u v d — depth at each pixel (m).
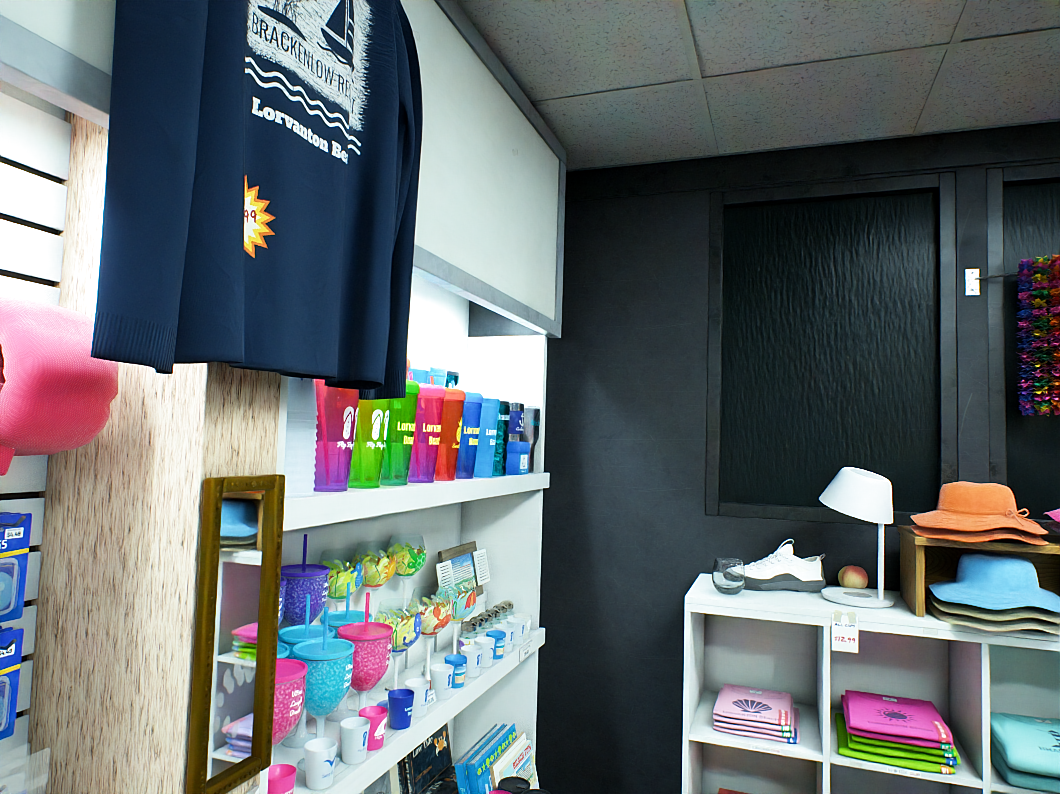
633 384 2.491
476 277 1.714
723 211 2.460
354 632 1.414
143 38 0.738
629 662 2.429
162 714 0.928
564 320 2.593
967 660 1.882
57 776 0.982
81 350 0.864
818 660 2.125
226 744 0.970
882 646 2.161
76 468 1.010
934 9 1.606
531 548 2.261
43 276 1.022
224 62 0.814
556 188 2.305
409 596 2.030
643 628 2.421
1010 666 2.047
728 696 2.104
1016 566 1.744
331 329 1.028
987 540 1.709
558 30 1.729
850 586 2.117
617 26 1.705
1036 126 2.123
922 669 2.121
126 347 0.712
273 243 0.920
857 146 2.287
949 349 2.174
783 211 2.410
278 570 1.050
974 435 2.132
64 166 1.051
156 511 0.955
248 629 1.009
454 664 1.687
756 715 1.961
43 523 1.025
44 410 0.829
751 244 2.438
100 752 0.959
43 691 1.002
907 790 2.112
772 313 2.399
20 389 0.806
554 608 2.531
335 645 1.322
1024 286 2.041
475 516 2.334
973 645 1.824
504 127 1.877
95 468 0.998
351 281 1.125
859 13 1.629
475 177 1.705
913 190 2.252
